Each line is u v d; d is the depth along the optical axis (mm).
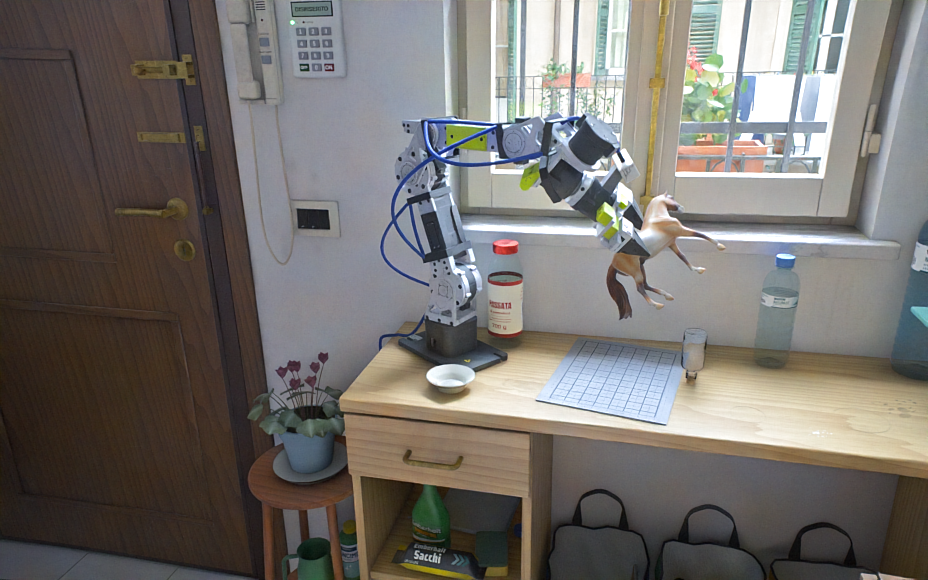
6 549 2122
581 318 1473
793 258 1249
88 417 1897
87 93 1556
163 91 1510
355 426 1246
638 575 1589
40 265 1755
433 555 1362
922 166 1229
